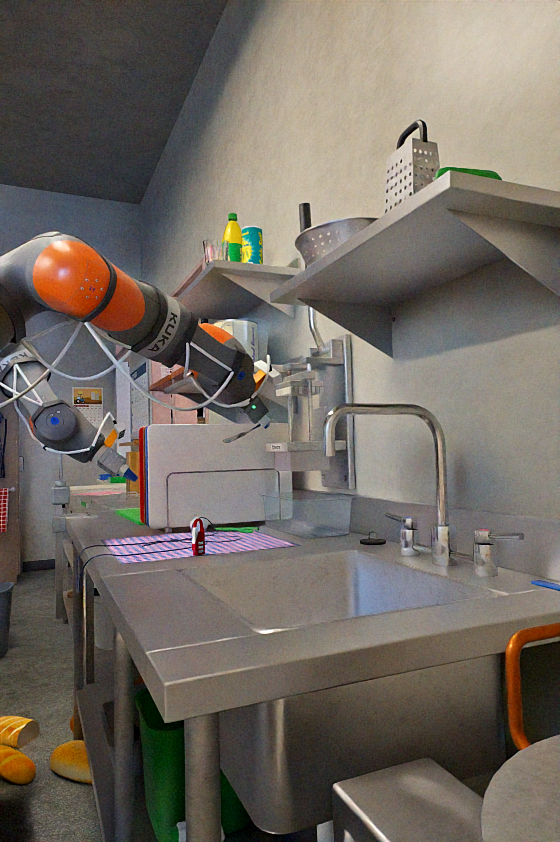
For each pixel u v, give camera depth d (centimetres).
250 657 64.6
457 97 121.5
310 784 74.5
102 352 613.3
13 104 329.2
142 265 455.0
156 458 167.4
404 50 138.4
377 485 149.7
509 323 108.5
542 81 101.7
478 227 87.6
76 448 157.3
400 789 56.5
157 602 89.4
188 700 59.0
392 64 142.9
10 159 389.2
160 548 139.0
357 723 77.6
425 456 131.5
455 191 79.8
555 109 99.2
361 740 77.7
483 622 75.2
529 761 47.3
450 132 123.4
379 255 105.3
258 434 180.2
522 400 105.7
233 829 136.7
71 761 203.3
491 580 98.2
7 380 154.9
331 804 75.5
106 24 270.2
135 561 123.3
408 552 121.0
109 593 97.6
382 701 79.3
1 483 516.0
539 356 102.2
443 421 125.8
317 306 135.1
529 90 104.3
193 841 61.7
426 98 130.8
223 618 79.9
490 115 112.9
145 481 172.9
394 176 110.9
